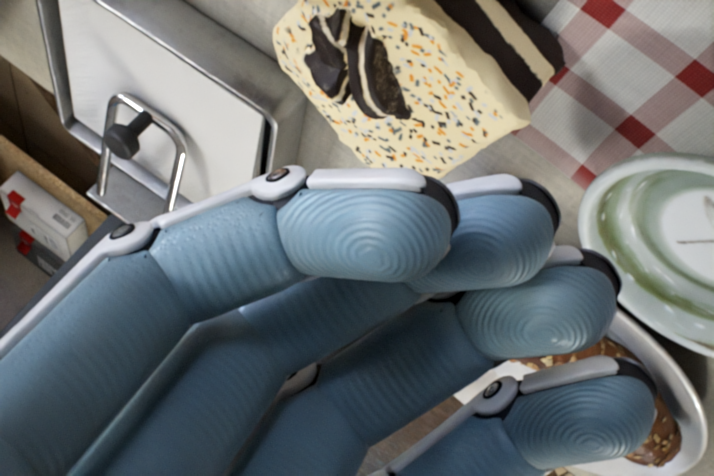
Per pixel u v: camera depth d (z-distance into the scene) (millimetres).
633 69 294
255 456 132
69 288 108
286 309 128
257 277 112
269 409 141
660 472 440
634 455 389
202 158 469
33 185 2500
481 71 282
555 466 137
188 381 120
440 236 102
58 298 107
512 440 138
